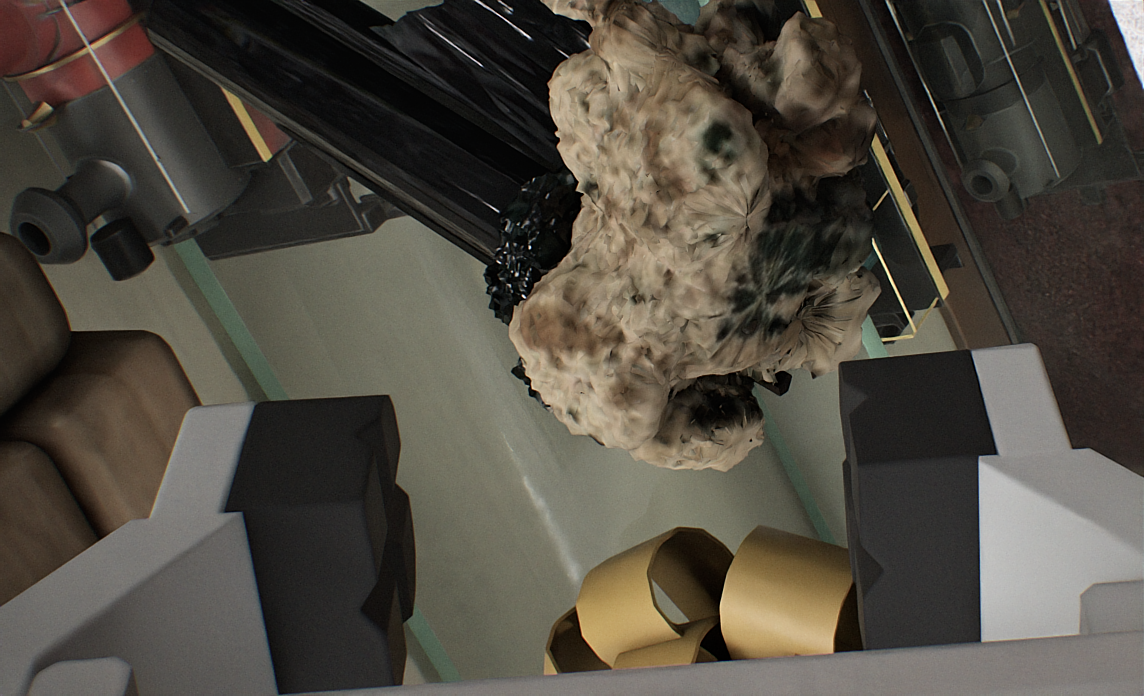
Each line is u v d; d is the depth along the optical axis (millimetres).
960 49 893
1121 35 964
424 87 206
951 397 156
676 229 182
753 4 187
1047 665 115
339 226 576
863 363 162
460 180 203
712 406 199
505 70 197
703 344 187
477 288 800
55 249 527
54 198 525
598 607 246
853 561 166
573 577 823
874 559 156
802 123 184
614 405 188
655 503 866
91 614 138
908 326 1026
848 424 161
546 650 256
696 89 179
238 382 707
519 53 196
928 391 157
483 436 793
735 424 199
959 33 896
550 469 820
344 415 160
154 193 544
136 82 536
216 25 217
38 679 131
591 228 192
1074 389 1092
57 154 662
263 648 153
